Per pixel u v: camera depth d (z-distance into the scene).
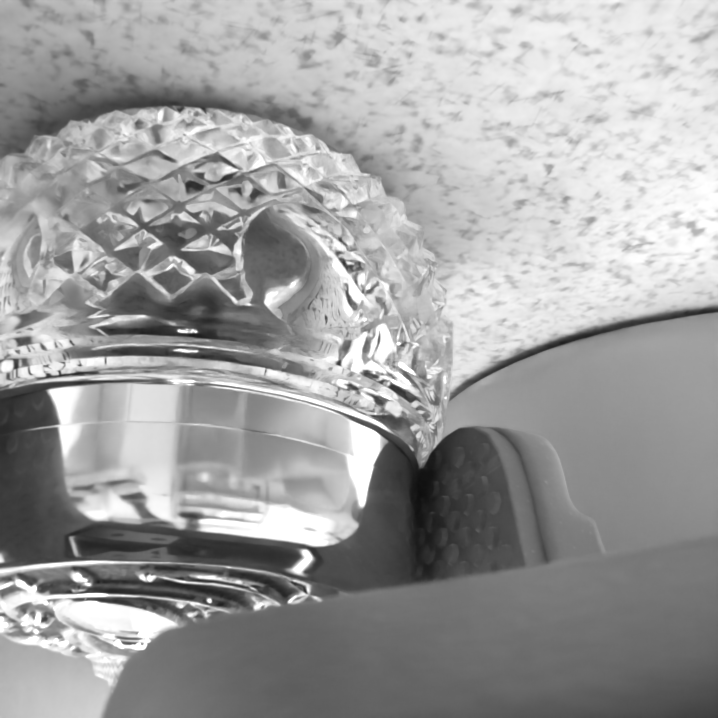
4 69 0.160
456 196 0.188
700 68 0.159
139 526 0.135
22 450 0.141
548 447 0.162
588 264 0.207
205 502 0.136
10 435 0.143
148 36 0.154
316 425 0.147
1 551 0.140
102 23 0.152
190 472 0.137
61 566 0.139
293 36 0.153
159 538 0.135
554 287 0.215
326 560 0.143
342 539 0.144
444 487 0.170
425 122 0.170
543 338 0.234
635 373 0.219
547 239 0.199
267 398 0.144
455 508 0.165
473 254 0.204
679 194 0.186
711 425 0.208
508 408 0.235
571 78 0.161
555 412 0.226
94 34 0.153
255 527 0.138
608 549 0.207
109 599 0.145
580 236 0.198
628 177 0.182
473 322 0.228
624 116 0.168
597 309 0.222
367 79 0.161
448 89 0.163
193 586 0.143
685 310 0.222
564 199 0.188
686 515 0.203
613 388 0.220
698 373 0.214
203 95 0.165
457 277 0.212
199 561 0.137
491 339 0.235
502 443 0.160
